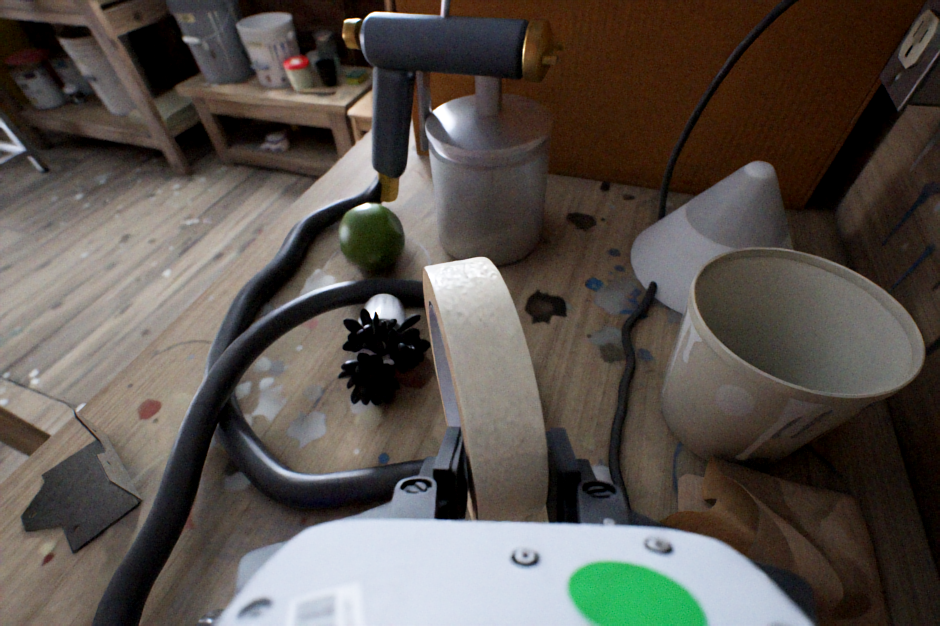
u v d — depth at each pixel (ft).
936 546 0.845
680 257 1.276
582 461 0.513
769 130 1.431
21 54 8.893
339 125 6.588
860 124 1.515
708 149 1.537
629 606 0.224
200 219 6.995
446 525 0.318
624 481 0.978
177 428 1.129
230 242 6.543
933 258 1.028
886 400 1.071
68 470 1.063
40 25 9.482
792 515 0.828
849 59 1.246
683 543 0.290
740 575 0.258
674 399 0.987
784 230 1.196
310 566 0.271
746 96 1.389
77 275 6.239
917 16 1.042
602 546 0.284
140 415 1.159
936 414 0.914
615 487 0.413
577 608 0.222
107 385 1.232
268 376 1.222
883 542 0.872
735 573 0.259
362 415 1.124
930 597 0.812
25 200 7.664
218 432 1.046
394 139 1.392
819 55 1.261
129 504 0.999
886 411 1.052
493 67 1.113
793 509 0.842
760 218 1.159
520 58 1.080
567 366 1.189
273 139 7.514
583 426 1.071
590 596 0.231
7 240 6.891
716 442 0.925
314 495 0.931
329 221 1.620
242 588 0.327
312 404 1.155
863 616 0.736
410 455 1.047
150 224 6.981
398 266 1.494
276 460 1.000
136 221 7.059
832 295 0.899
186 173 7.857
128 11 6.532
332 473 0.962
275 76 6.660
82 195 7.673
